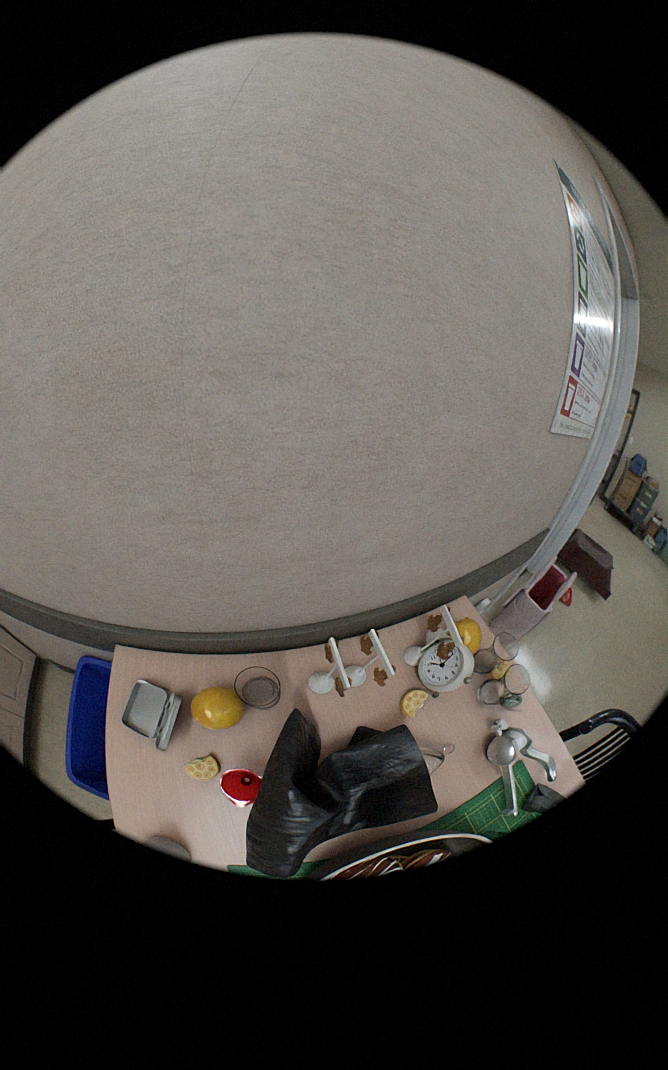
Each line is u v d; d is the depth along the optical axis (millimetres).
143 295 99
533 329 175
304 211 98
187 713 173
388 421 182
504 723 117
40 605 176
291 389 153
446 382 179
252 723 184
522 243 122
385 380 166
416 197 98
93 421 122
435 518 261
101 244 70
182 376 130
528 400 221
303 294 126
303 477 186
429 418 191
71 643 250
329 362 150
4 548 122
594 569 864
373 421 179
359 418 175
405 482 218
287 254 111
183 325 116
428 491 234
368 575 280
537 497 362
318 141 65
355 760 123
